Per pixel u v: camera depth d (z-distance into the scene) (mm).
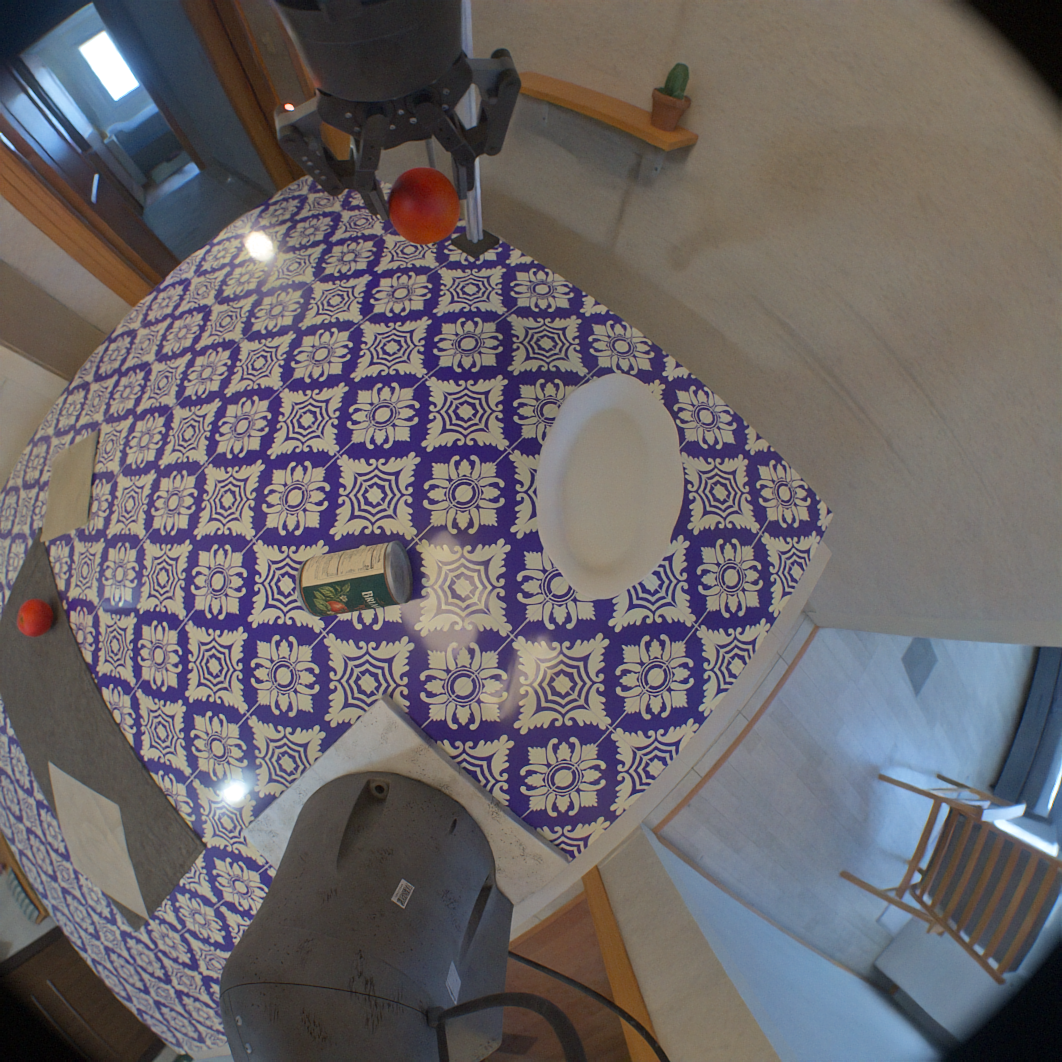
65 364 427
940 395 398
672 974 452
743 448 378
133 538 339
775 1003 306
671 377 396
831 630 1207
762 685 1161
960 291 267
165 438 370
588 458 359
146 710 292
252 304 419
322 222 461
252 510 350
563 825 287
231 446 367
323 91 82
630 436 366
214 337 406
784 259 496
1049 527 277
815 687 1154
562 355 399
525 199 850
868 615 909
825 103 231
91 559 330
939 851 631
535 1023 776
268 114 1085
